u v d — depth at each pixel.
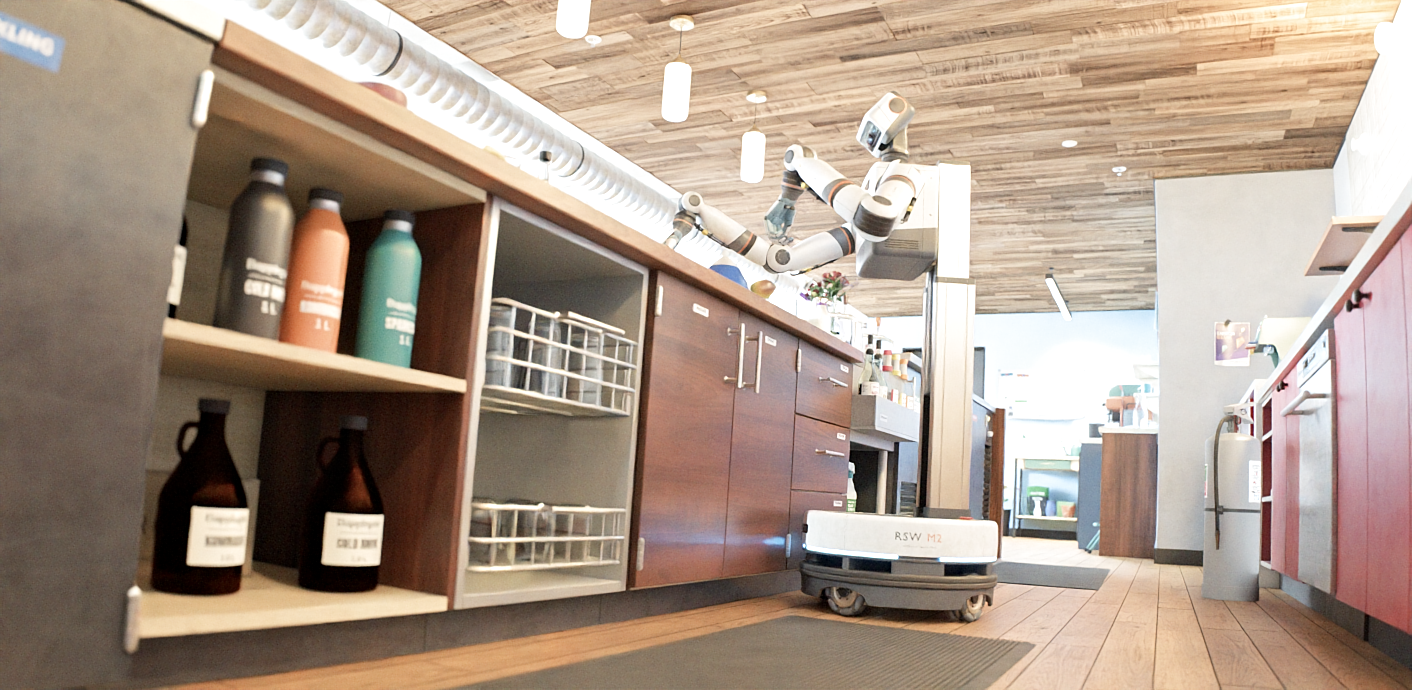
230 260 1.147
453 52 5.796
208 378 1.491
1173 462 5.400
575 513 1.581
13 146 0.770
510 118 6.073
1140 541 6.010
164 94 0.909
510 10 4.186
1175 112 4.704
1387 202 3.847
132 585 0.880
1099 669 1.610
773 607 2.338
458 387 1.396
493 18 4.269
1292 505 2.827
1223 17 3.716
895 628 2.023
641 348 1.875
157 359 0.910
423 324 1.476
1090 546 6.697
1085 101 4.699
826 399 2.791
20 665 0.772
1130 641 1.985
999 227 7.010
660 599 2.057
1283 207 5.276
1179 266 5.538
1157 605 2.827
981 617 2.347
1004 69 4.436
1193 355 5.428
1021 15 3.914
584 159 6.843
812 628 1.956
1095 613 2.538
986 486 5.142
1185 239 5.540
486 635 1.534
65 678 0.811
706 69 4.710
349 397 1.539
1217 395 5.329
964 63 4.411
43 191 0.798
